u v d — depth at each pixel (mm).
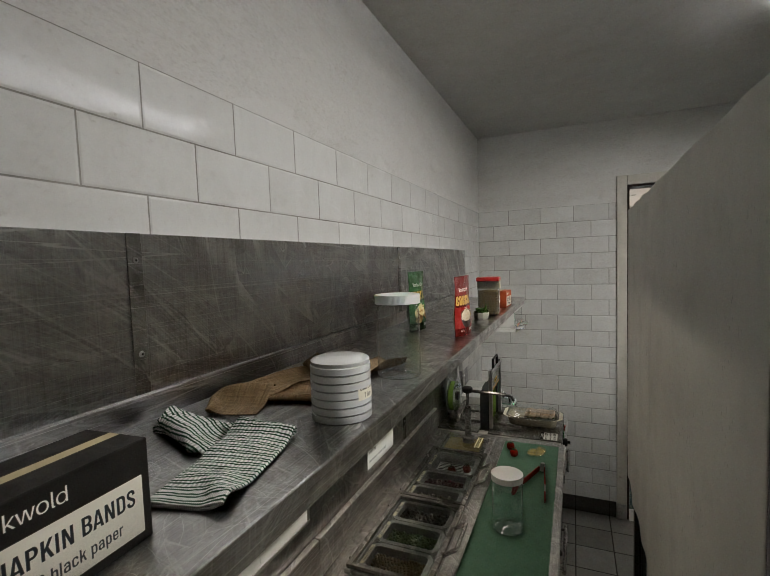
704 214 578
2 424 498
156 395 667
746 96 424
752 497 419
